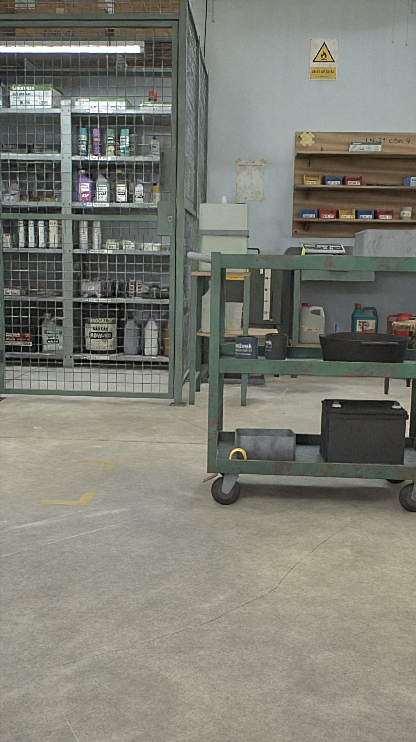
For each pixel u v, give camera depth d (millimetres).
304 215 5368
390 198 5488
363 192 5494
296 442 2706
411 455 2573
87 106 5145
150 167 5464
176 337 3994
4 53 5046
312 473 2309
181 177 3868
